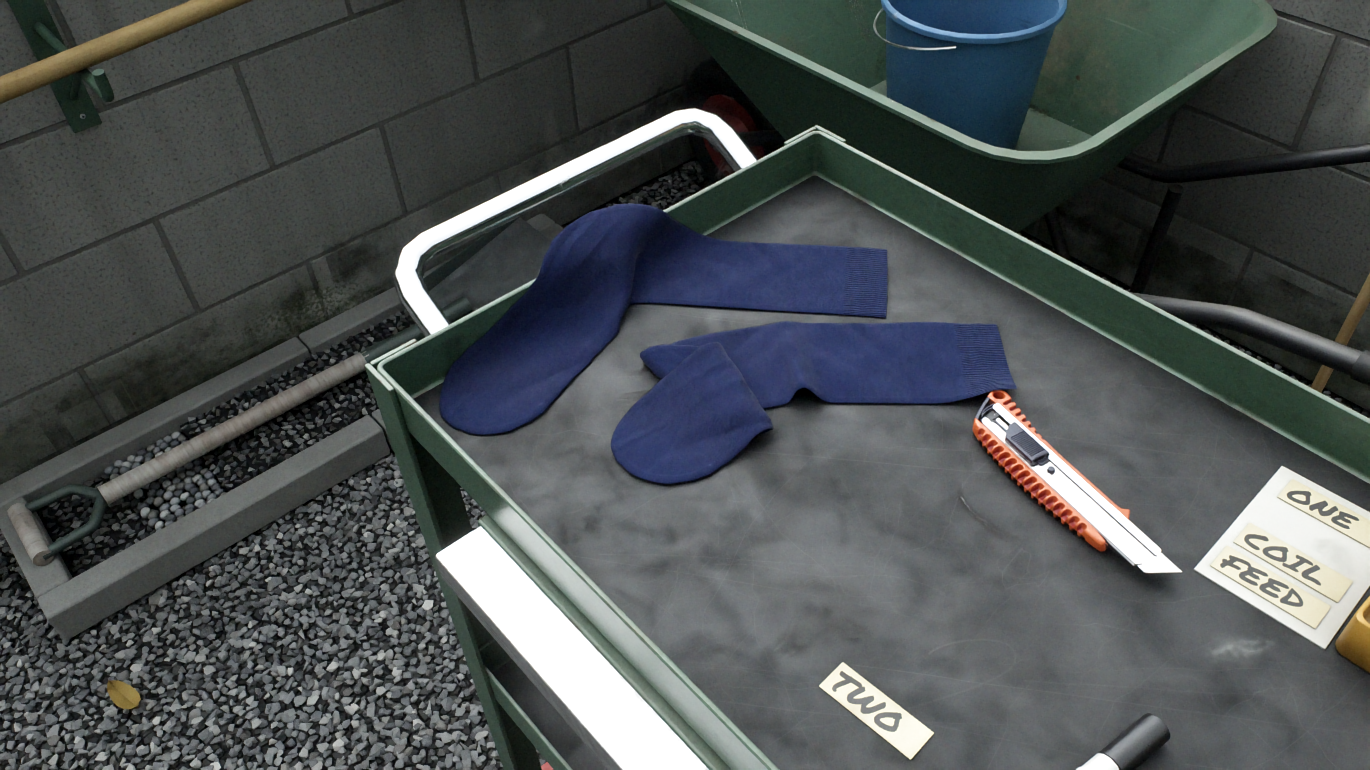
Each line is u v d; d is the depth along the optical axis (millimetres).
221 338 1867
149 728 1483
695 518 660
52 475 1738
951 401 718
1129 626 594
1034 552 632
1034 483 655
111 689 1516
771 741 555
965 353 750
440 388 751
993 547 635
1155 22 1679
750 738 556
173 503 1721
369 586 1639
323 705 1503
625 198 2337
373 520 1730
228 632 1592
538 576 645
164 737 1471
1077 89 1781
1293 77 1628
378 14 1746
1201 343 705
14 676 1555
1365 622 554
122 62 1527
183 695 1519
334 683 1521
